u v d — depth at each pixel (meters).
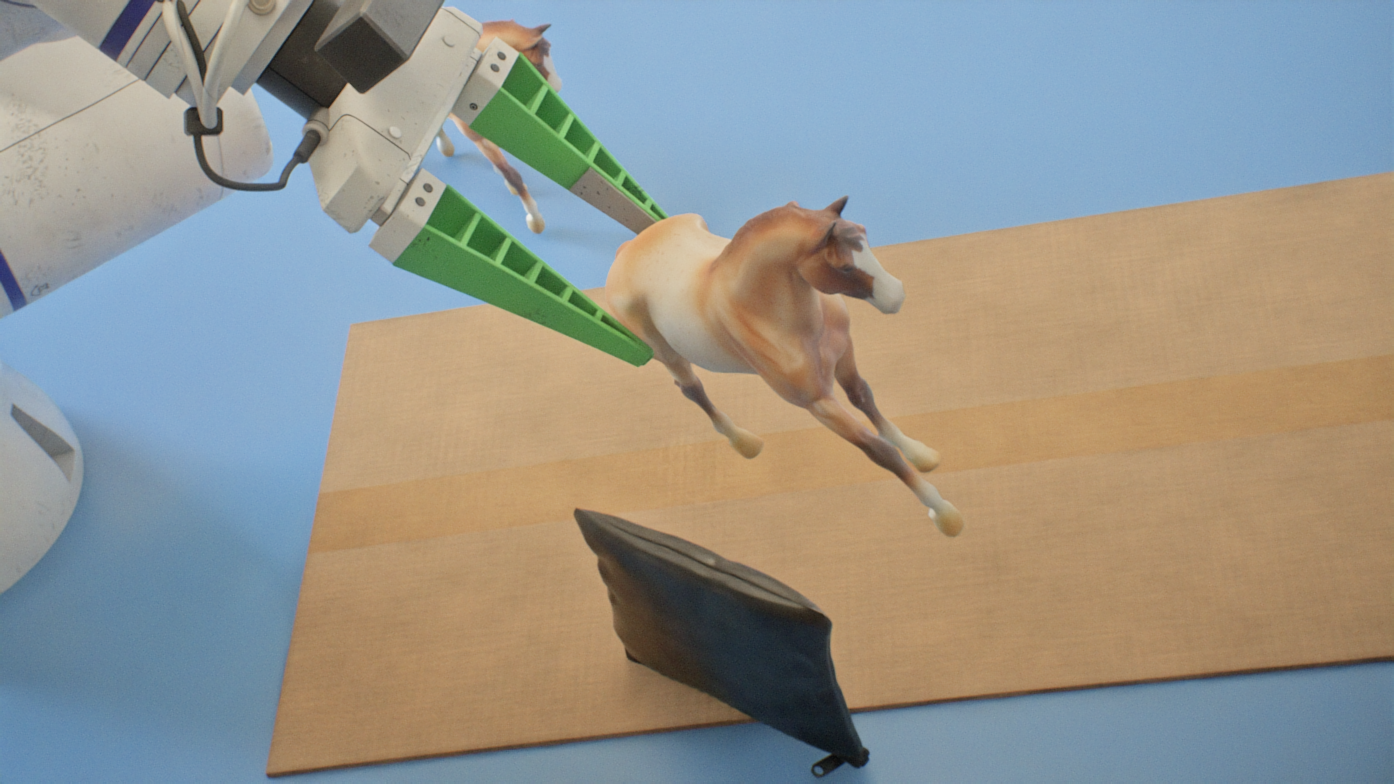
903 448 1.039
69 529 1.571
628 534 1.288
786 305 0.959
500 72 1.090
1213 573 1.327
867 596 1.370
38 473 1.556
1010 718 1.296
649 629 1.312
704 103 1.725
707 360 1.014
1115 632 1.314
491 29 1.586
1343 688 1.263
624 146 1.712
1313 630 1.287
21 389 1.582
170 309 1.704
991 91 1.660
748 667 1.268
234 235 1.746
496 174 1.725
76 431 1.637
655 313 1.027
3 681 1.490
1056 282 1.510
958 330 1.501
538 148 1.096
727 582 1.244
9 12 1.109
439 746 1.368
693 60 1.763
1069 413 1.432
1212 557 1.335
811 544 1.407
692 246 1.026
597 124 1.737
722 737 1.331
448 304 1.638
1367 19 1.621
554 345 1.578
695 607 1.263
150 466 1.595
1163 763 1.256
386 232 1.016
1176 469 1.383
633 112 1.737
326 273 1.692
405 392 1.580
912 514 1.405
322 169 1.027
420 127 1.035
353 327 1.638
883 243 1.578
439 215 1.040
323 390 1.607
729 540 1.424
